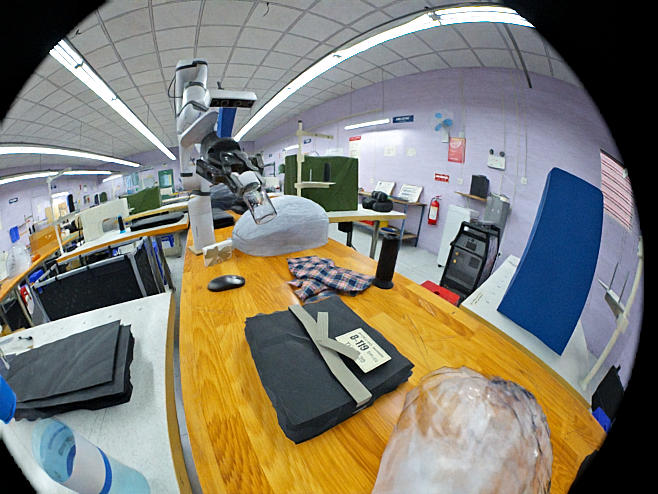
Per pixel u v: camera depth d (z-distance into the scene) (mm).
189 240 899
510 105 1024
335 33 1371
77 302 720
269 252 710
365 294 505
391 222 3747
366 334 308
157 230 1179
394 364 260
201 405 233
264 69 2476
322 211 797
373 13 818
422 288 536
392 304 466
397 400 248
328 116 4398
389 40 1310
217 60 1890
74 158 3453
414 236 3159
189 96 345
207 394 250
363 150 3819
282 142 7089
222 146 312
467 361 292
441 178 2537
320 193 1470
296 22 1157
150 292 1100
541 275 282
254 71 2514
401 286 544
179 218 1328
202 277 567
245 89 3314
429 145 2503
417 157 2791
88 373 172
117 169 6941
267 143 8476
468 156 2002
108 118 2387
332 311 375
